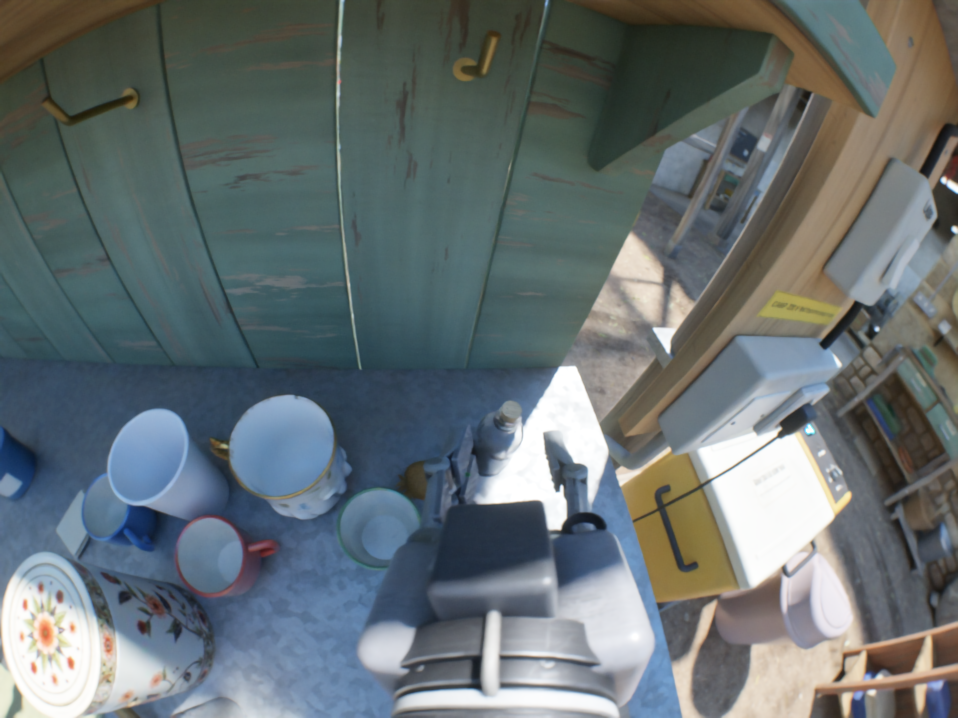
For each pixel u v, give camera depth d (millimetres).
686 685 604
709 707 520
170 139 146
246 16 106
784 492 503
